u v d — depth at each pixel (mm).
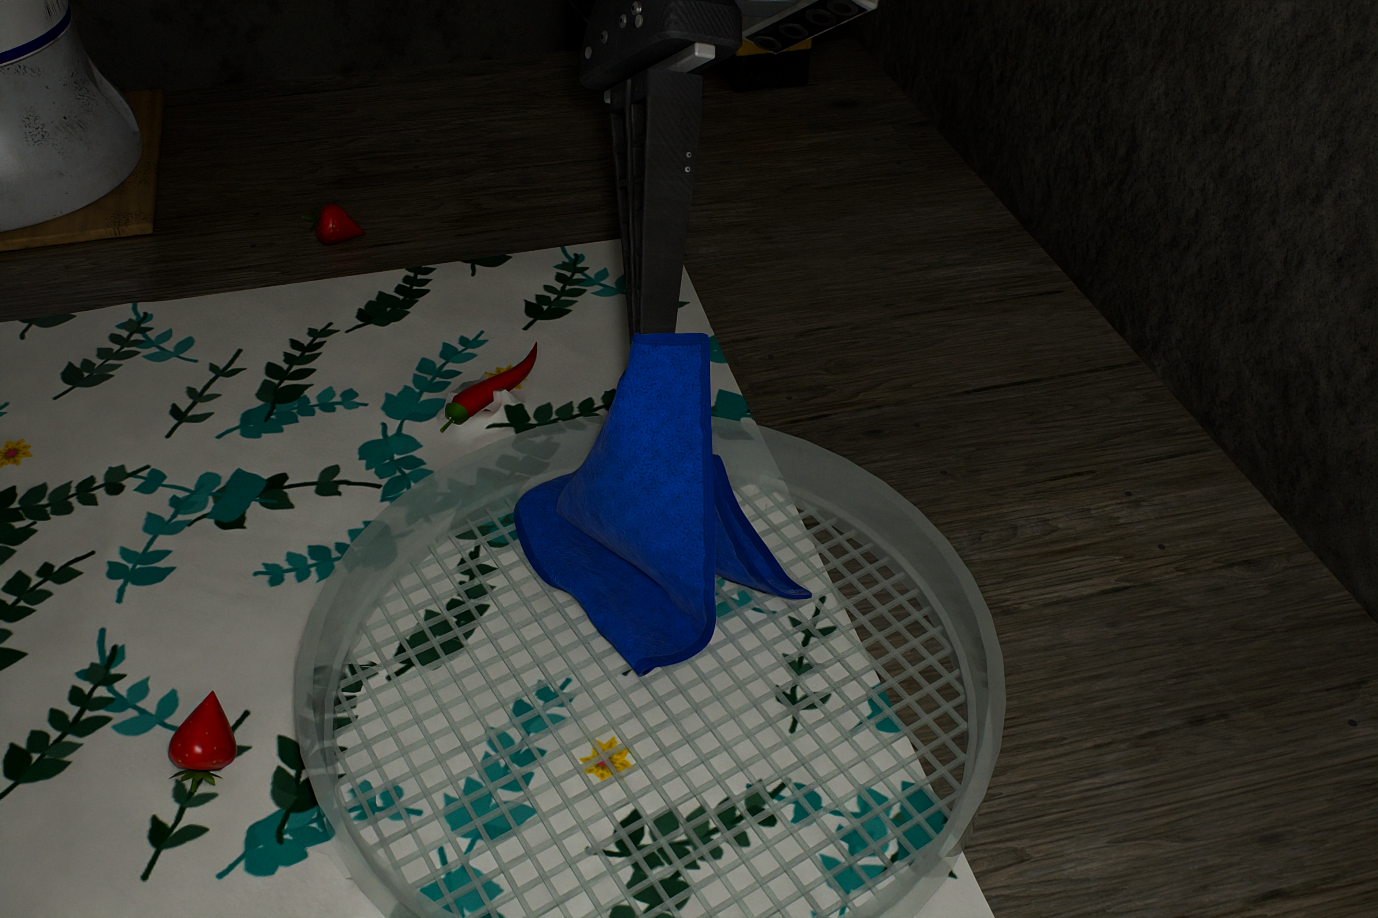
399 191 923
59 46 846
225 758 532
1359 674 600
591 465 587
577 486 602
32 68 829
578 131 998
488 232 883
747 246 875
